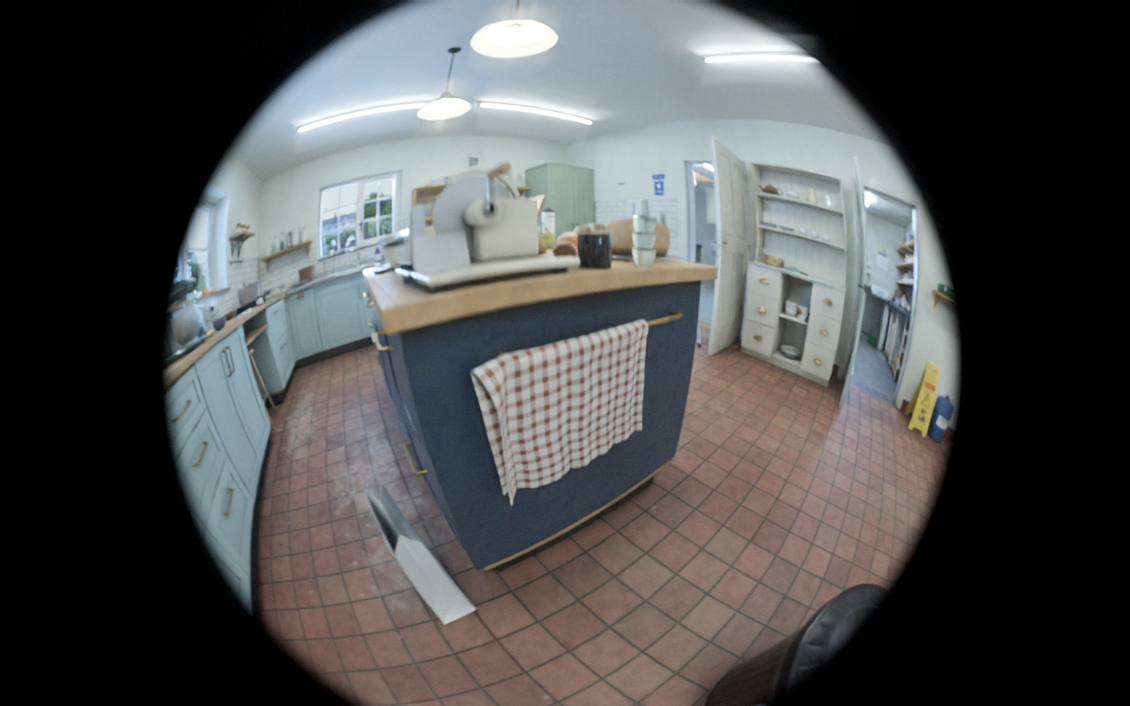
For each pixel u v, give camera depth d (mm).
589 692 416
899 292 2215
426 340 499
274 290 2162
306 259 2542
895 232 1972
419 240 531
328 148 1912
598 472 920
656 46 1001
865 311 3229
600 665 517
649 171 3244
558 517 882
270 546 617
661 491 1223
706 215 5728
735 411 1750
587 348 642
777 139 1716
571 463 744
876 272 2746
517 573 873
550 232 1472
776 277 2115
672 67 1281
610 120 2880
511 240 620
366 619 544
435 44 844
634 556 927
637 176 3419
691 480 1262
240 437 788
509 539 786
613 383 728
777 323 2250
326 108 1055
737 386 2048
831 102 664
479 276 492
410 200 3174
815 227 1838
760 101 1334
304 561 657
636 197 3567
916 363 1098
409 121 2166
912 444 889
